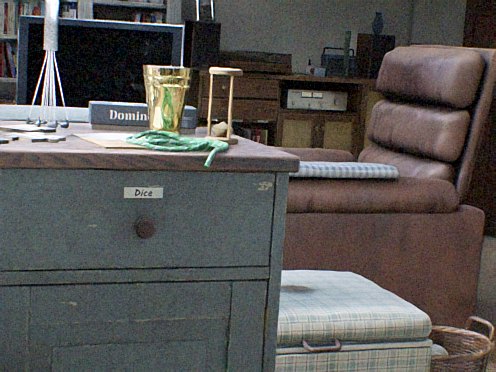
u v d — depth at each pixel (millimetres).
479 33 5638
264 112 6467
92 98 5484
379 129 3635
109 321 1513
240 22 6817
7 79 6016
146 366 1548
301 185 2956
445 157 3280
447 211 3134
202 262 1549
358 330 2282
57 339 1496
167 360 1559
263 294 1595
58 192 1453
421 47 3699
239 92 6386
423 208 3091
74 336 1504
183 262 1538
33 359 1488
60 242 1466
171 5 6289
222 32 6784
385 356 2323
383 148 3672
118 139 1595
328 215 2996
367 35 6928
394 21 7221
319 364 2265
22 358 1475
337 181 3002
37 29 5449
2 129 1645
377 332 2300
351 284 2545
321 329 2251
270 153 1579
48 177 1445
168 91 1662
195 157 1501
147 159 1475
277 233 1586
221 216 1548
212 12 6527
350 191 3002
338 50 7104
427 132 3342
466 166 3291
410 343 2343
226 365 1595
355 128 6710
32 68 5481
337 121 6655
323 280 2556
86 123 1868
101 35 5431
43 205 1449
